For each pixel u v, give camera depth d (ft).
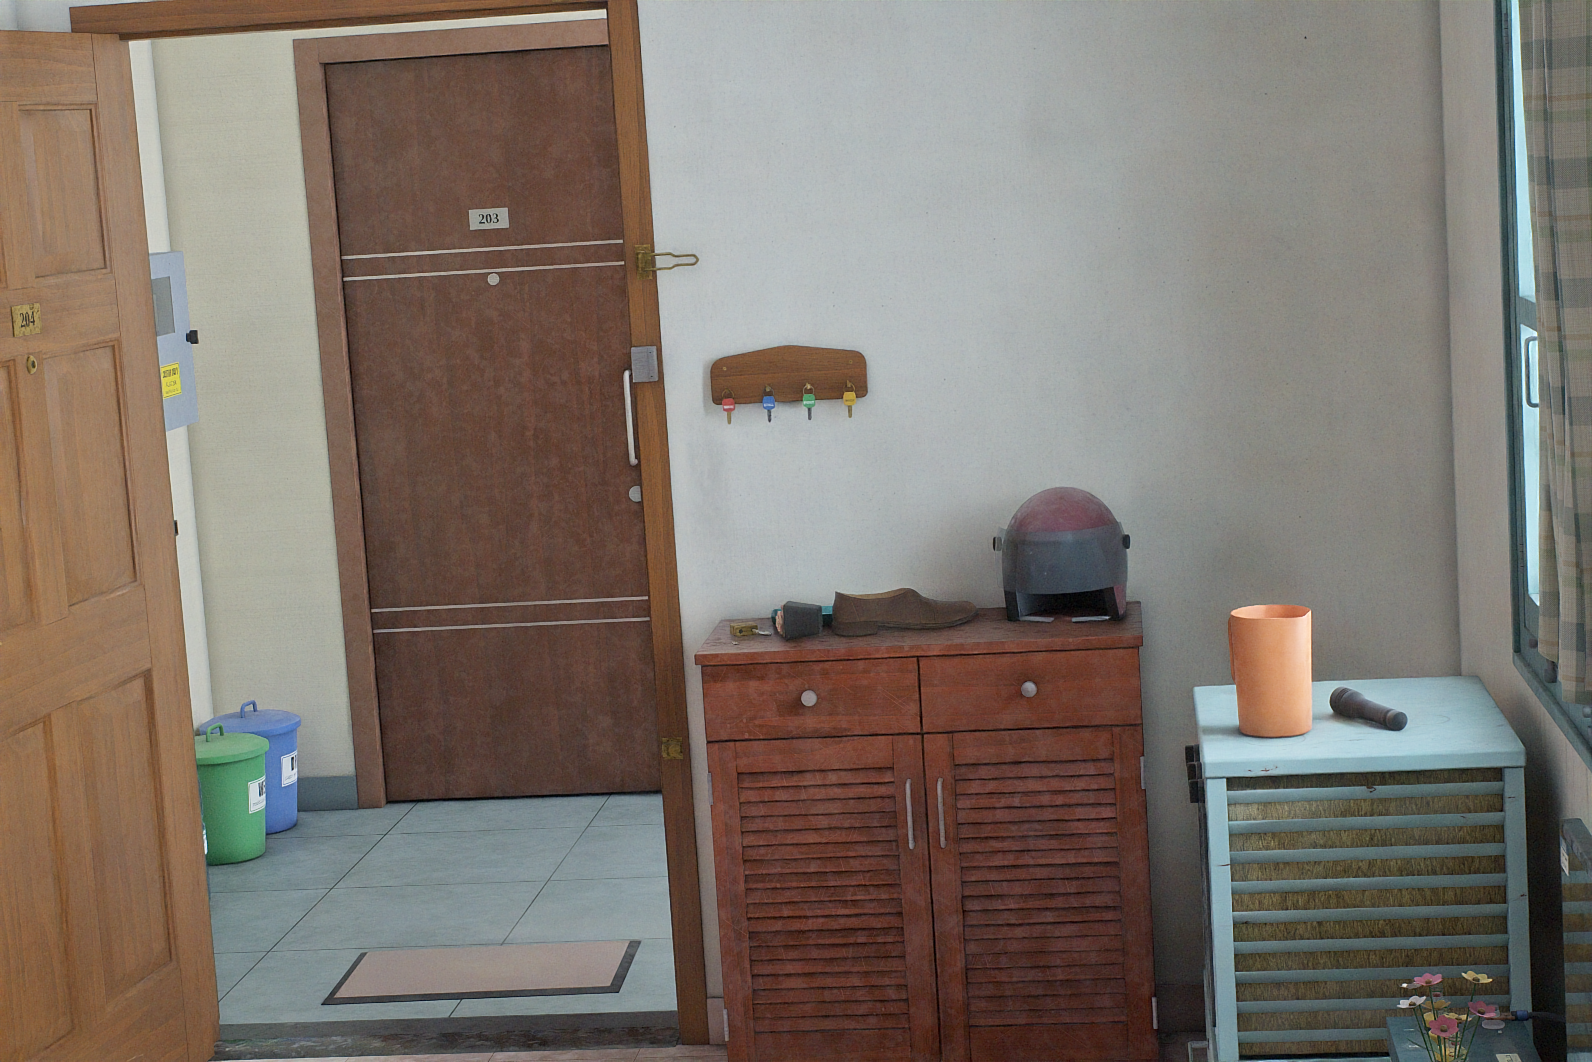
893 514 18.888
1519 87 15.053
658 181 18.746
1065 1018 17.969
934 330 18.692
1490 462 16.581
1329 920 14.513
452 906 23.486
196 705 26.762
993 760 17.775
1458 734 14.610
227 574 27.032
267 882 24.659
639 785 27.033
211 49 26.356
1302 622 14.661
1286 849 14.493
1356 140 18.246
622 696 26.931
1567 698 10.777
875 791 17.898
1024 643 17.625
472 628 26.992
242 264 26.604
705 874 19.361
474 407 26.696
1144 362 18.579
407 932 22.792
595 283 26.416
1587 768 13.533
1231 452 18.600
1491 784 14.286
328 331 26.590
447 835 25.926
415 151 26.422
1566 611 10.740
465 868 24.696
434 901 23.678
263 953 22.460
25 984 17.296
